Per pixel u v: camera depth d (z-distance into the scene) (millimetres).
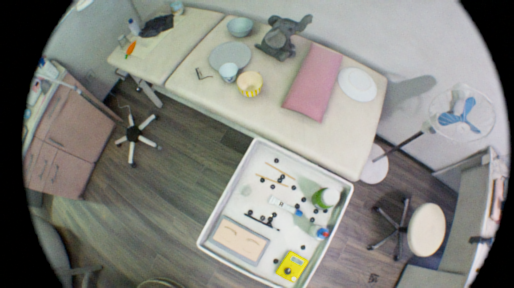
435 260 1264
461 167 1146
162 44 1043
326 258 1330
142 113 1658
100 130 1379
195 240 1361
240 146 1572
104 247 1291
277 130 877
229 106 910
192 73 968
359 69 957
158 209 1419
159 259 1303
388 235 1278
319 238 533
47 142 854
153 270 1271
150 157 1539
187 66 983
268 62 986
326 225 627
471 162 1021
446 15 478
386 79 984
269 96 926
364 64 1039
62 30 804
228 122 1358
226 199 650
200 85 945
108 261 1256
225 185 1485
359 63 1007
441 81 782
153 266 1281
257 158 691
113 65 1058
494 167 746
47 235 961
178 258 1314
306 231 622
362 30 845
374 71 995
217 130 1609
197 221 1403
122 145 1568
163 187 1470
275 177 673
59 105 874
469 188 1003
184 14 1131
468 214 910
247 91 839
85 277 1004
